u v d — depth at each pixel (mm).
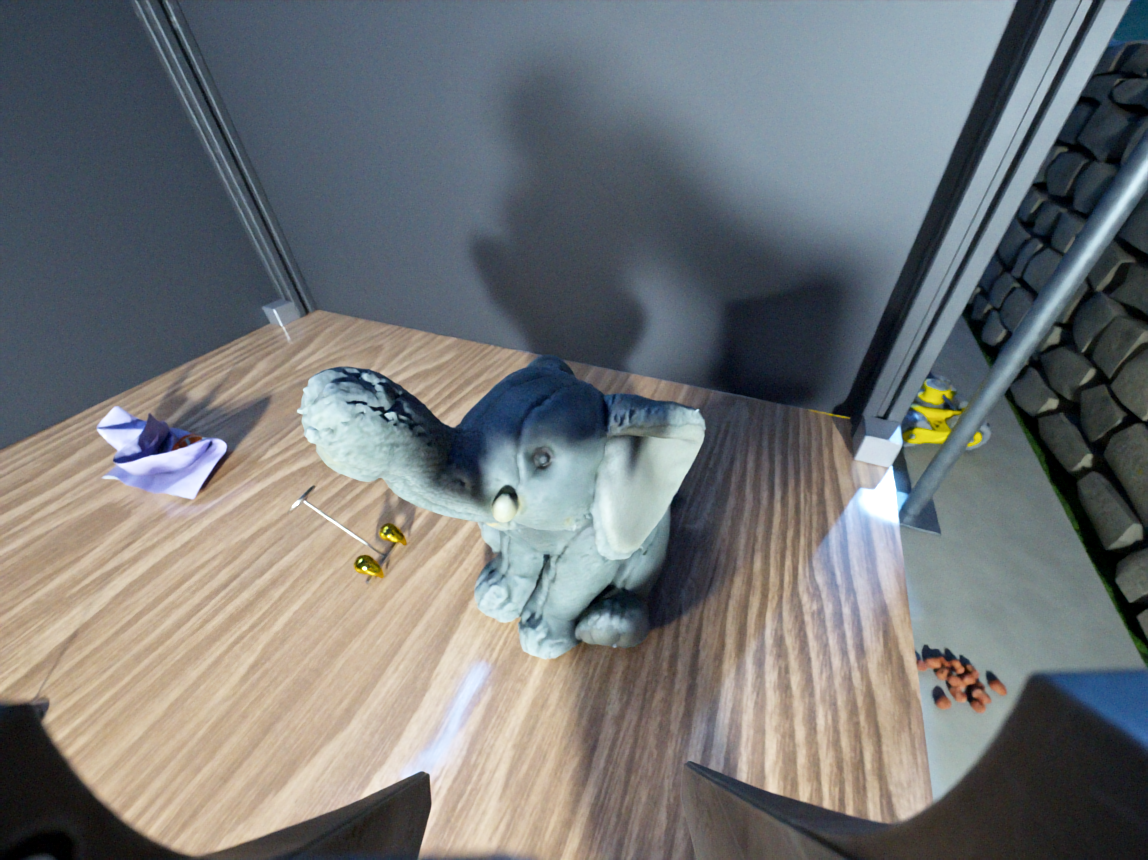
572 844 255
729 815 88
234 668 342
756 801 79
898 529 413
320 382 163
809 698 308
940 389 1513
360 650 349
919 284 403
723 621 353
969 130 355
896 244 420
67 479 523
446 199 604
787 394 559
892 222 411
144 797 282
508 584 347
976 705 913
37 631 374
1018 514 1308
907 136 373
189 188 688
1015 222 2078
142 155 631
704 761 283
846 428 529
